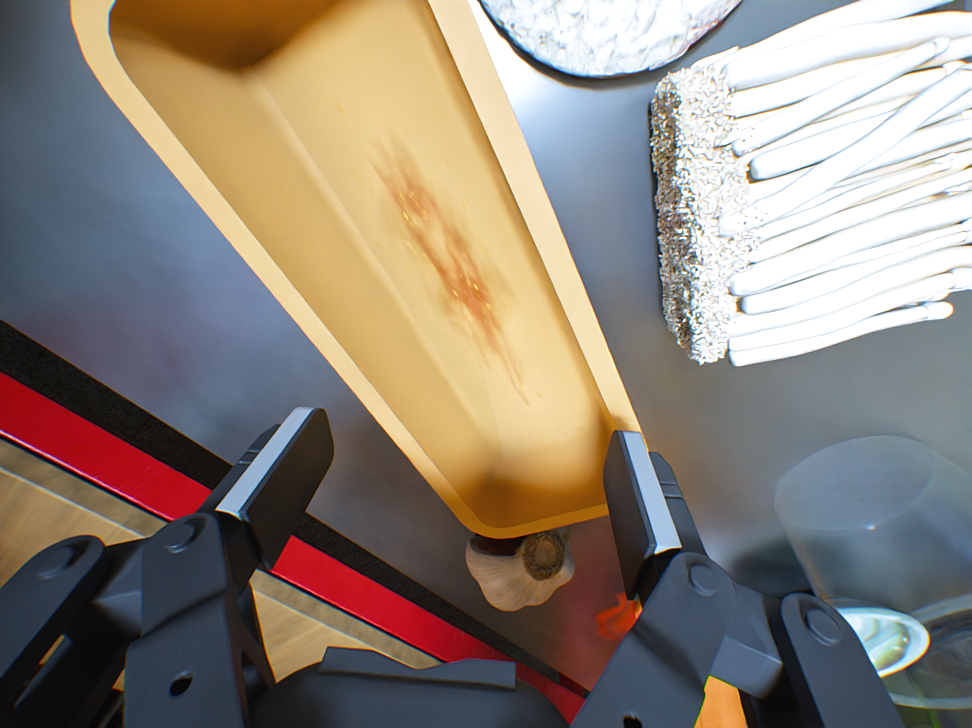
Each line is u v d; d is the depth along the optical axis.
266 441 0.105
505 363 0.169
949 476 0.194
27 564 0.071
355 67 0.117
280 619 0.308
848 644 0.066
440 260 0.147
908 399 0.172
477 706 0.057
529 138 0.127
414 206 0.137
